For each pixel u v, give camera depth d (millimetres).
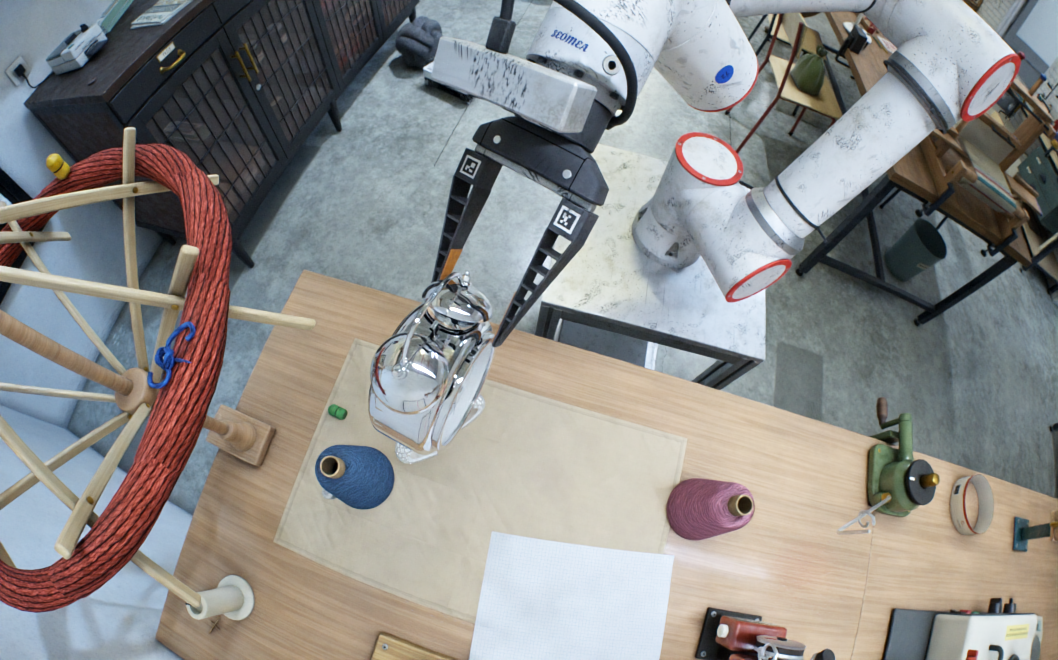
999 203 934
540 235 1832
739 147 1978
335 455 518
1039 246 1769
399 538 601
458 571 585
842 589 553
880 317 1706
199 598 276
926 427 1497
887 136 370
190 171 315
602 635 548
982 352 1638
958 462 1424
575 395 685
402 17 2168
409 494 626
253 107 1416
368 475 541
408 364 268
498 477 636
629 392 687
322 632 546
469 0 2648
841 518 599
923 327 1690
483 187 309
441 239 326
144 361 405
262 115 1480
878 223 1931
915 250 1605
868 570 561
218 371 271
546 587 576
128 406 381
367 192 1928
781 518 605
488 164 296
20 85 854
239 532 596
